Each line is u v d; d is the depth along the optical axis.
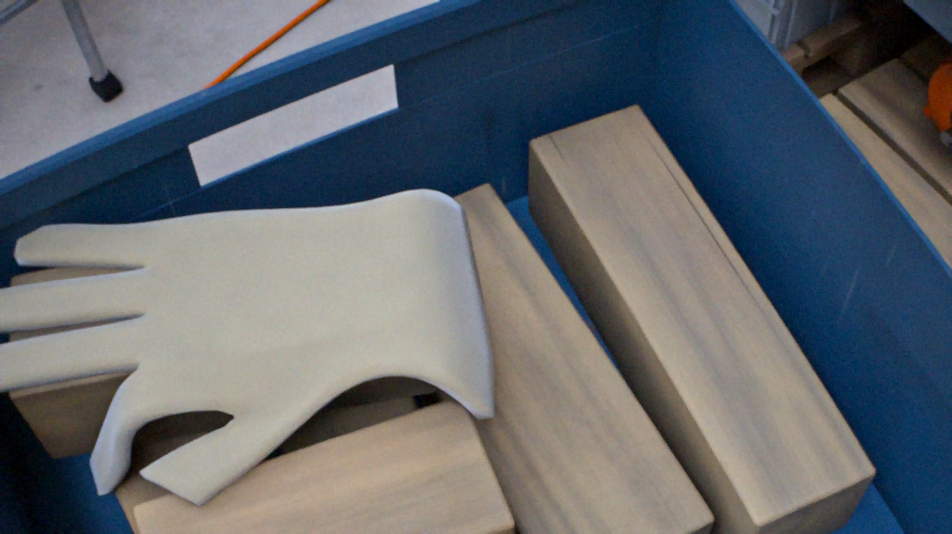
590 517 0.653
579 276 0.737
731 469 0.636
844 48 1.696
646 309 0.674
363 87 1.733
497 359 0.690
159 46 1.775
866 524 0.700
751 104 0.647
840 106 1.533
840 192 0.605
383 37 0.608
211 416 0.629
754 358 0.662
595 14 0.669
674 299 0.677
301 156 0.661
